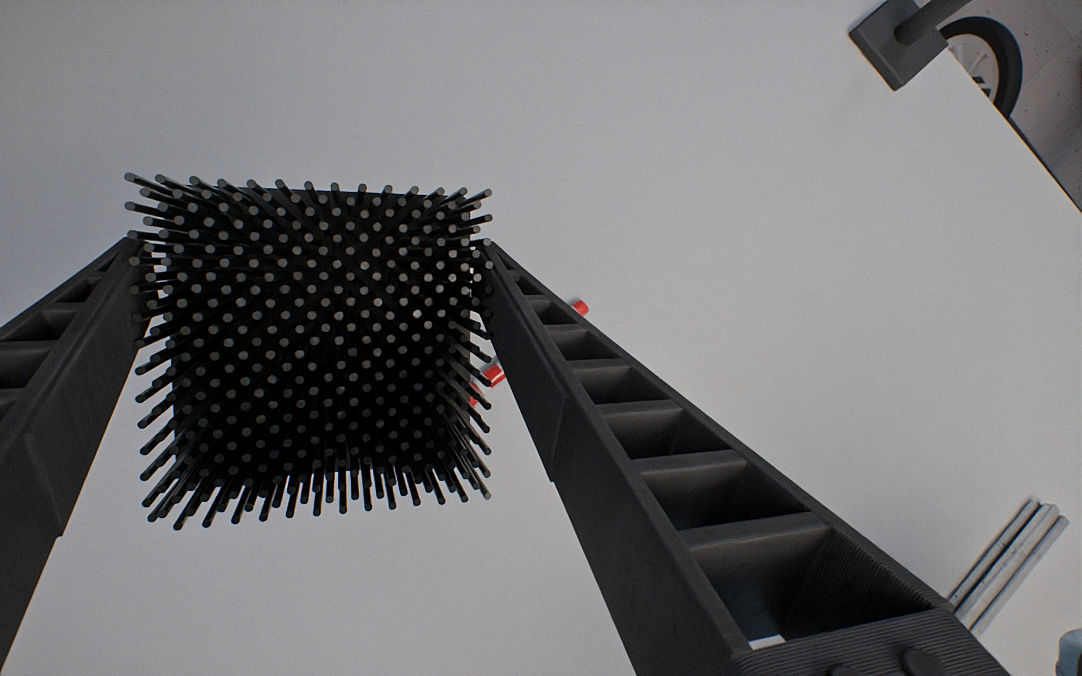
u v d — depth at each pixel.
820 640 0.068
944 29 1.392
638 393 0.116
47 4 0.407
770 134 0.494
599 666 0.427
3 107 0.396
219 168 0.416
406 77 0.445
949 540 0.485
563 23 0.472
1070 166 1.600
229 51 0.425
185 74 0.418
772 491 0.093
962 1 0.455
